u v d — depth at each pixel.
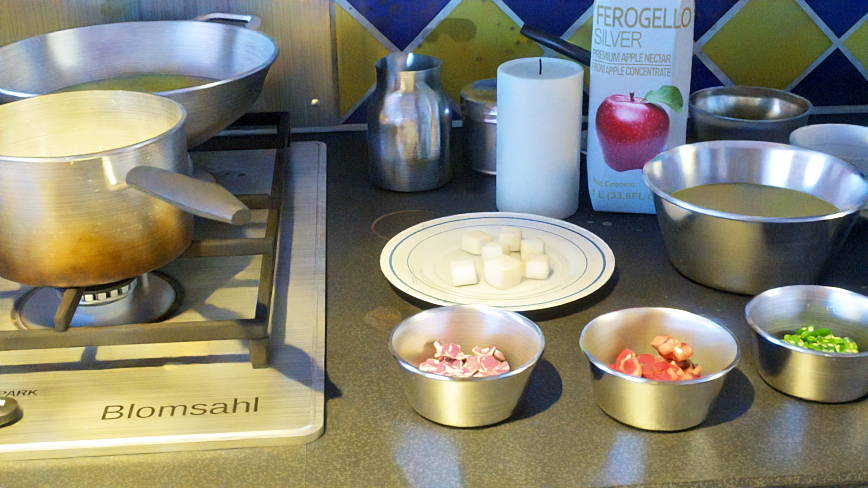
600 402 0.676
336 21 1.120
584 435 0.660
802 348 0.666
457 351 0.696
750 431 0.661
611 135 0.923
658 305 0.805
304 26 1.117
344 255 0.889
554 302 0.784
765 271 0.795
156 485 0.622
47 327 0.770
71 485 0.623
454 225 0.910
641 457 0.639
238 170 1.046
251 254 0.798
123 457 0.646
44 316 0.784
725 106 1.091
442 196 0.997
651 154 0.924
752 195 0.886
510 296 0.806
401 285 0.811
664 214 0.822
